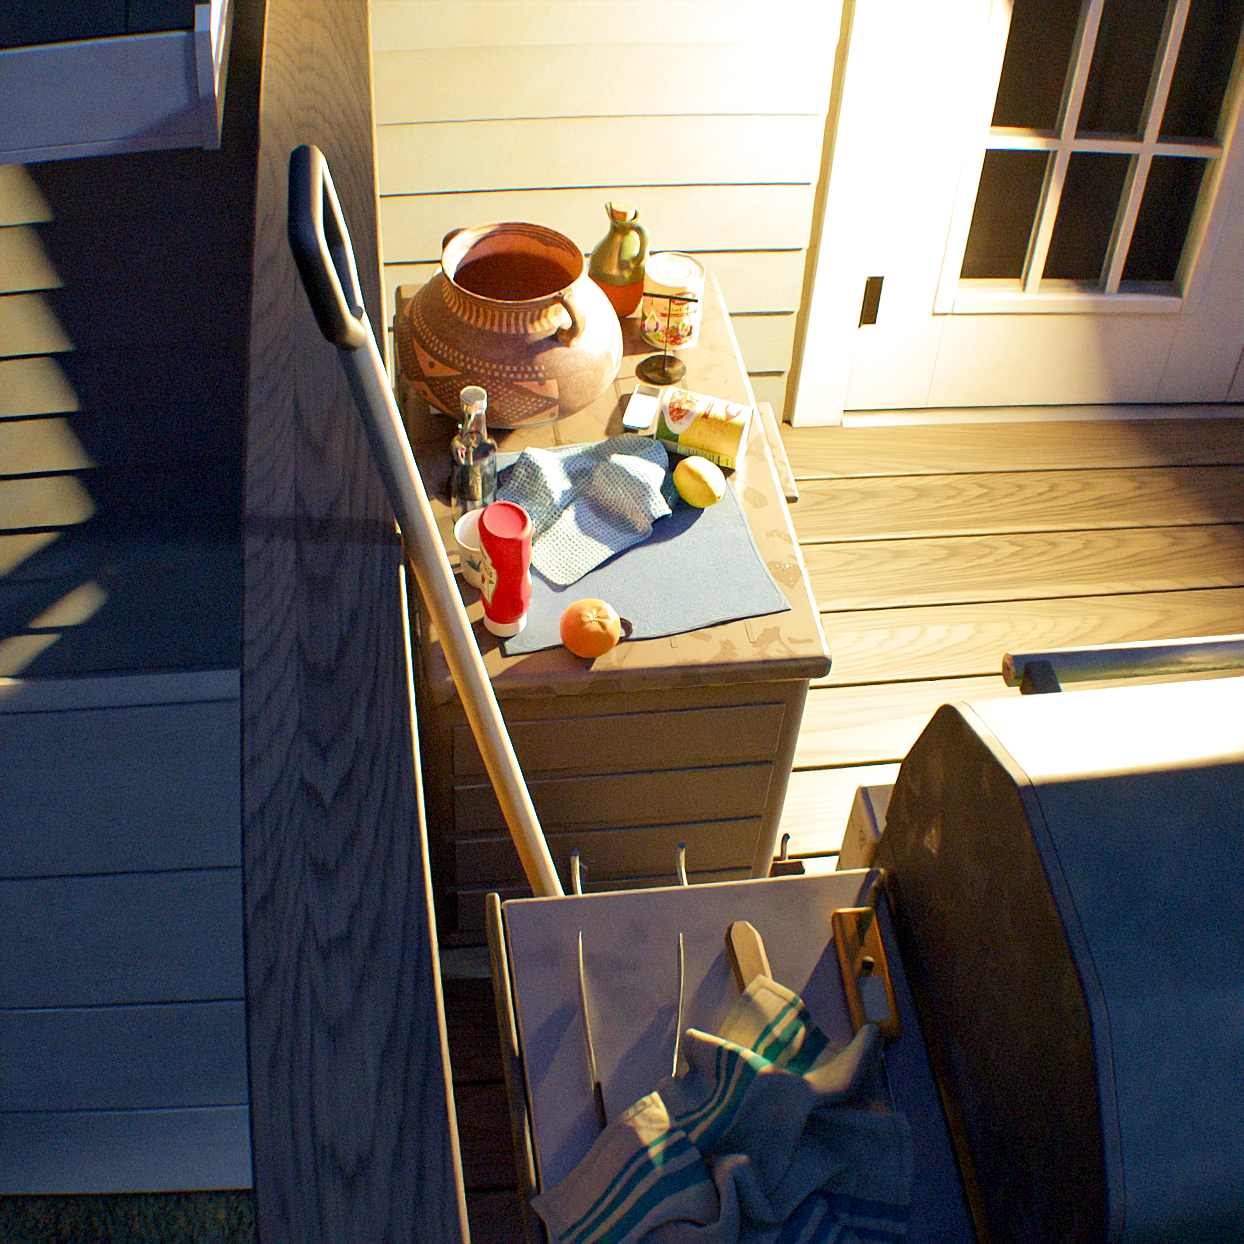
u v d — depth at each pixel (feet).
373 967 3.707
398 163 8.229
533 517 6.615
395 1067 3.543
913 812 4.049
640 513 6.539
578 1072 3.847
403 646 4.342
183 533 9.795
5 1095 13.988
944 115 8.507
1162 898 3.196
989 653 8.741
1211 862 3.259
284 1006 3.623
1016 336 9.666
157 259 8.400
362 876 3.867
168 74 6.317
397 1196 3.339
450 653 4.908
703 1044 3.784
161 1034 13.497
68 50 6.151
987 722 3.645
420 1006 3.649
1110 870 3.237
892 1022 3.914
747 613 6.353
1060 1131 3.166
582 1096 3.805
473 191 8.437
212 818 11.540
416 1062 3.555
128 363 8.860
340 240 4.058
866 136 8.446
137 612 10.173
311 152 3.854
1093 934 3.134
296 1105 3.463
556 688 6.138
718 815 6.890
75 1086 13.982
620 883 7.118
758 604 6.389
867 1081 3.861
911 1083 3.867
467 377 6.545
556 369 6.564
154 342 8.762
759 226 8.806
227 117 7.870
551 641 6.206
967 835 3.668
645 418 7.010
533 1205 3.601
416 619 6.405
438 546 4.621
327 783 4.038
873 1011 3.931
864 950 4.046
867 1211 3.593
